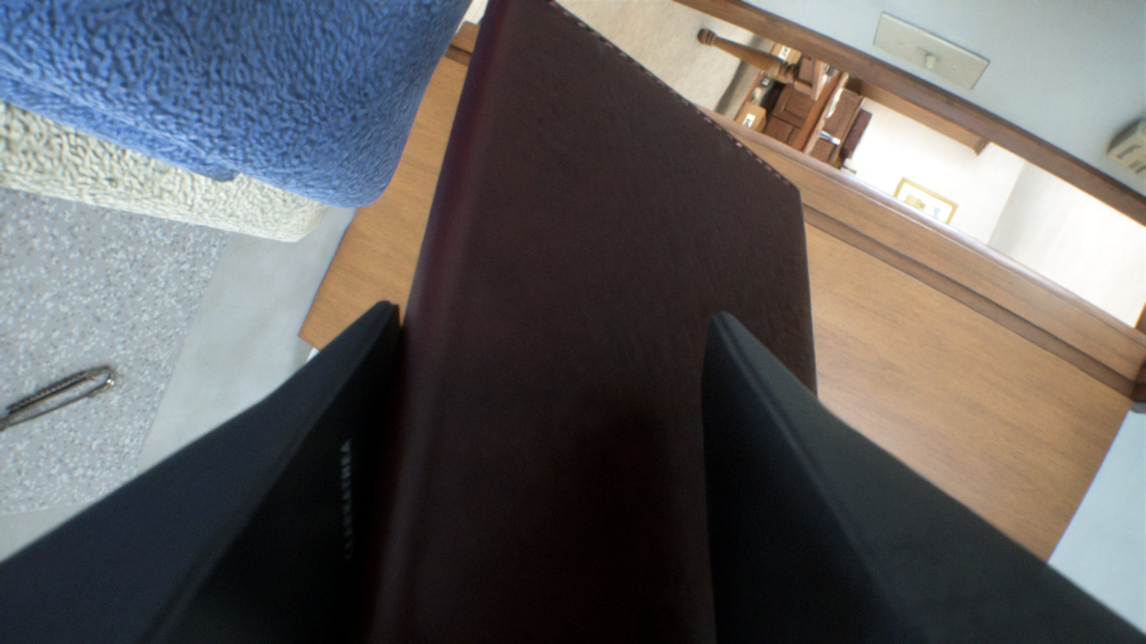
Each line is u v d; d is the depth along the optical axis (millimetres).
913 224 1603
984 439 1491
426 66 203
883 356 1565
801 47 762
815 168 1738
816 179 1670
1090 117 568
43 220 282
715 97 4810
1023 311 1512
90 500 385
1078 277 3216
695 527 92
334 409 66
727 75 4802
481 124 96
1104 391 1421
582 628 75
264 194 232
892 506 53
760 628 68
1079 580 1502
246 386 1889
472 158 93
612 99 117
